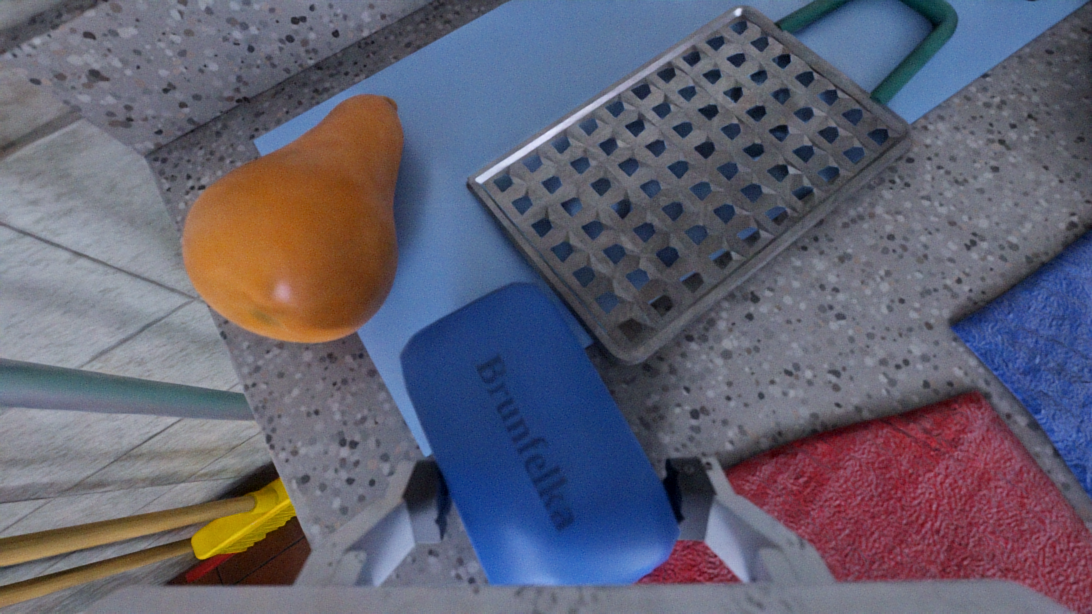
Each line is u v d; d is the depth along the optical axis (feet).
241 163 0.691
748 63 0.671
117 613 0.260
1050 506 0.472
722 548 0.379
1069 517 0.468
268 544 3.173
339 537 0.340
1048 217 0.585
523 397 0.412
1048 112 0.636
